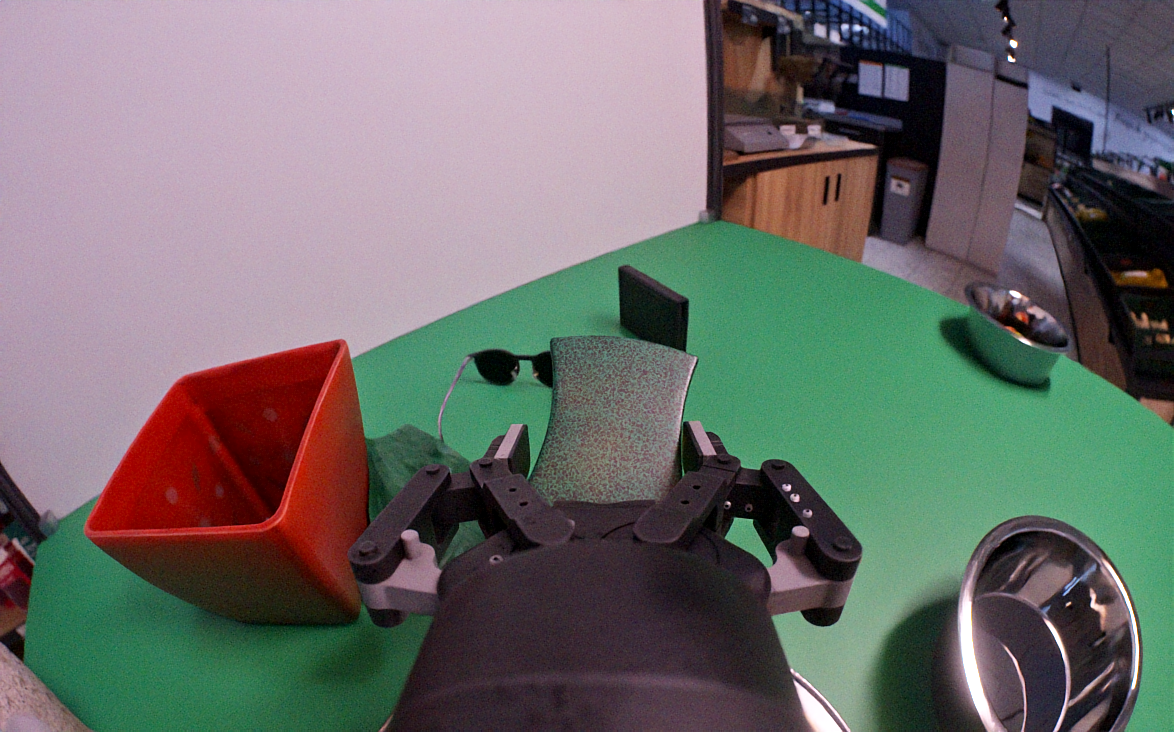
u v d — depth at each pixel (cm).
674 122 84.7
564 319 67.6
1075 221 180.3
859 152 158.6
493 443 18.9
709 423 46.9
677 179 92.6
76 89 21.9
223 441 35.5
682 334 53.5
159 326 42.5
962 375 48.6
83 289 32.9
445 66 53.0
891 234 287.9
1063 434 36.2
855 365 52.7
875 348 55.5
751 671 5.1
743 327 62.1
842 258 82.2
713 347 58.5
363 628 30.3
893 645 24.6
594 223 83.5
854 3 192.6
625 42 68.5
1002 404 42.8
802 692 20.7
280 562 20.6
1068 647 17.1
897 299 67.0
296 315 55.7
